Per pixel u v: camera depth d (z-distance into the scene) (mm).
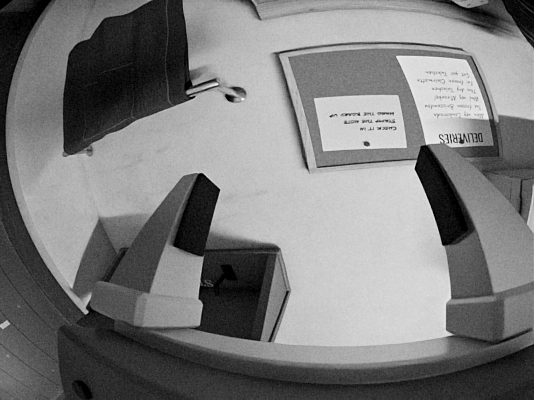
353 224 351
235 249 421
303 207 360
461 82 198
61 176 396
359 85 252
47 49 206
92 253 468
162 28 200
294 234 383
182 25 194
